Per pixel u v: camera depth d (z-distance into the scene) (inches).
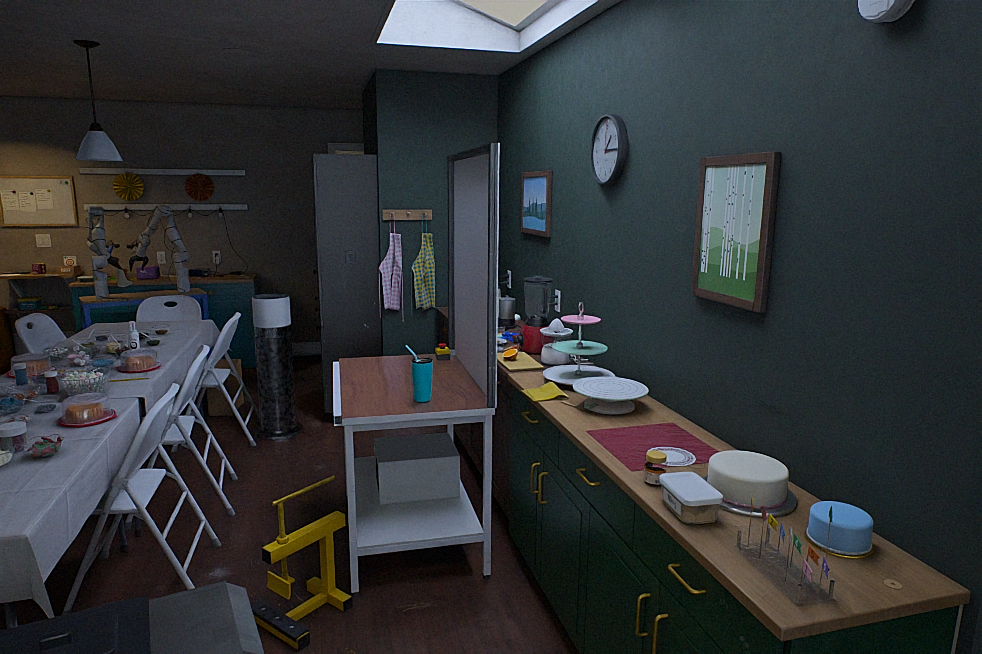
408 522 111.72
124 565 113.80
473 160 112.54
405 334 181.01
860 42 60.11
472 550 119.51
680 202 90.71
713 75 82.02
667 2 91.52
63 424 99.18
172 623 57.90
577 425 88.67
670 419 91.28
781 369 72.46
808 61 66.44
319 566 114.03
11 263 226.91
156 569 112.69
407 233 175.51
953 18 51.38
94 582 108.79
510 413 118.09
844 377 63.81
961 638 53.13
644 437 84.37
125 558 115.96
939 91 52.82
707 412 86.72
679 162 90.48
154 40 135.04
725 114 80.04
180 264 210.15
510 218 168.44
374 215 174.66
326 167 169.01
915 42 54.69
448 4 137.30
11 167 221.19
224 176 239.14
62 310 227.03
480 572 112.61
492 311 100.99
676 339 93.37
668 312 95.15
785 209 70.68
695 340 88.69
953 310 52.54
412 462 117.72
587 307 123.40
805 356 68.80
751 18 74.56
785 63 69.63
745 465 67.44
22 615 100.17
